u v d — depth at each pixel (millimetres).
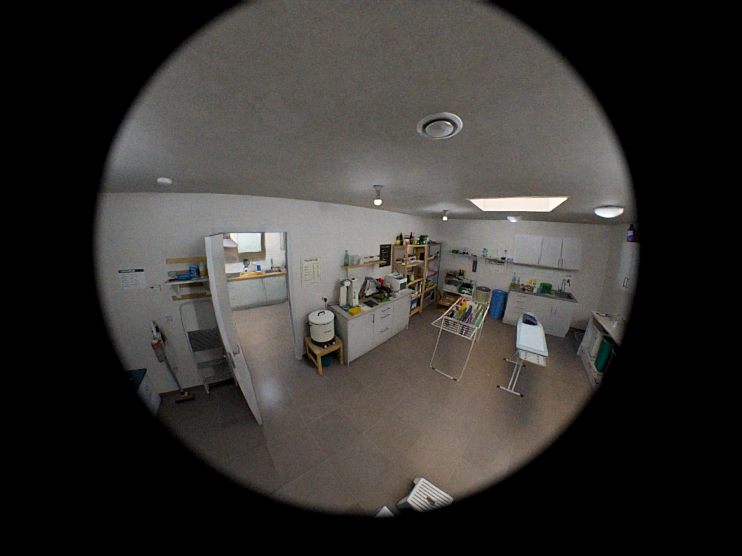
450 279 4259
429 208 2644
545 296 2339
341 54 236
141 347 813
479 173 878
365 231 2955
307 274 2262
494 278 3666
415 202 2158
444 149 660
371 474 733
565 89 173
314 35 184
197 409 941
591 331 1340
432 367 2082
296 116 454
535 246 2713
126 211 762
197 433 703
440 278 4891
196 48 133
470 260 4172
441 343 2677
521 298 2750
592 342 1228
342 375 1992
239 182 1134
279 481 575
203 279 1253
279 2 108
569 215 1579
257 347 2314
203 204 1328
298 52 218
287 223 2023
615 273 1342
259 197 1748
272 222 1890
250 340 2452
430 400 1526
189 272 1213
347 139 634
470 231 4145
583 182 571
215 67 194
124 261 770
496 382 1577
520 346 1287
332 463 816
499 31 128
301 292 2227
